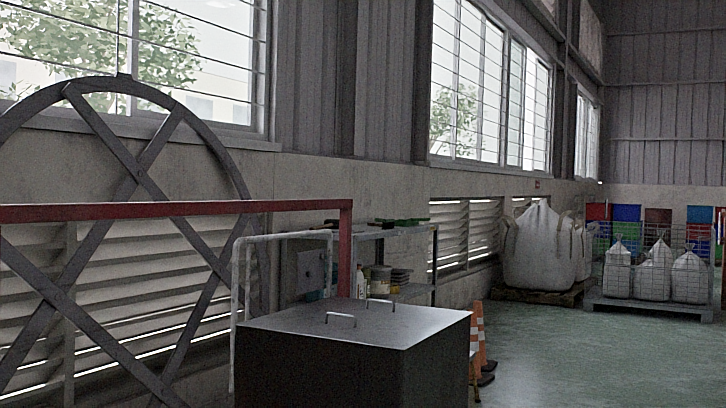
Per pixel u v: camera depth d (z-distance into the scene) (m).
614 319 6.516
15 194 2.270
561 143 11.582
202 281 3.335
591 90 15.488
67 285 2.303
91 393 2.715
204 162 3.137
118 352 2.445
